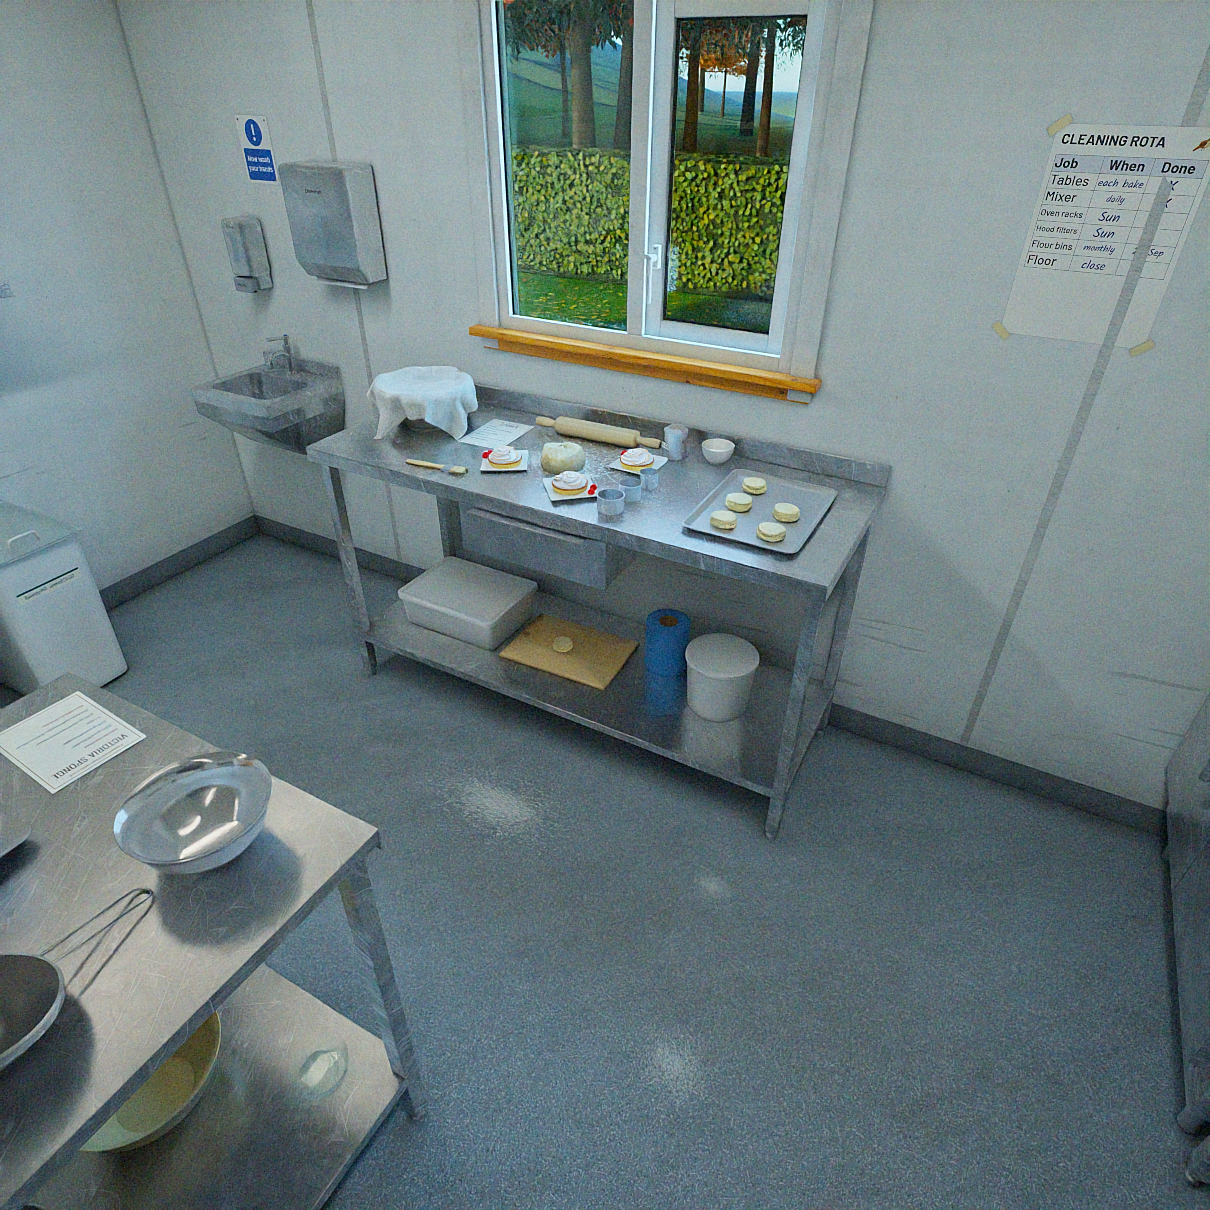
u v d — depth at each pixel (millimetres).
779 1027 1807
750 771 2209
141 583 3287
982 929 2023
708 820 2314
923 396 1999
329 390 2943
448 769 2476
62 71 2546
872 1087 1701
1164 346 1708
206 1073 1407
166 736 1307
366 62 2289
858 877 2153
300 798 1197
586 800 2374
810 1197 1531
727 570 1827
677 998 1862
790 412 2190
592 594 2900
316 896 1067
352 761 2500
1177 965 1809
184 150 2797
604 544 1977
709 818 2321
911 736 2524
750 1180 1554
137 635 3055
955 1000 1865
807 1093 1690
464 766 2487
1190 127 1518
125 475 3101
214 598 3278
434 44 2164
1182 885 1784
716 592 2620
